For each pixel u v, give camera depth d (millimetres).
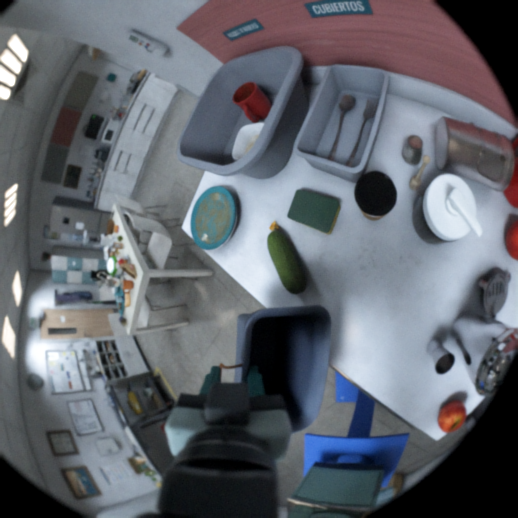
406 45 85
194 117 460
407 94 178
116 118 2990
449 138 102
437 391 90
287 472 726
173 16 239
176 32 310
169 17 243
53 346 2036
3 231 1408
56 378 1570
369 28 107
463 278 121
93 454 826
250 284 437
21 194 1975
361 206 207
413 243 205
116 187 3421
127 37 318
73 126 2560
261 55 303
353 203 293
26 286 2585
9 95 606
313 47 232
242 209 483
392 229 236
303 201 336
